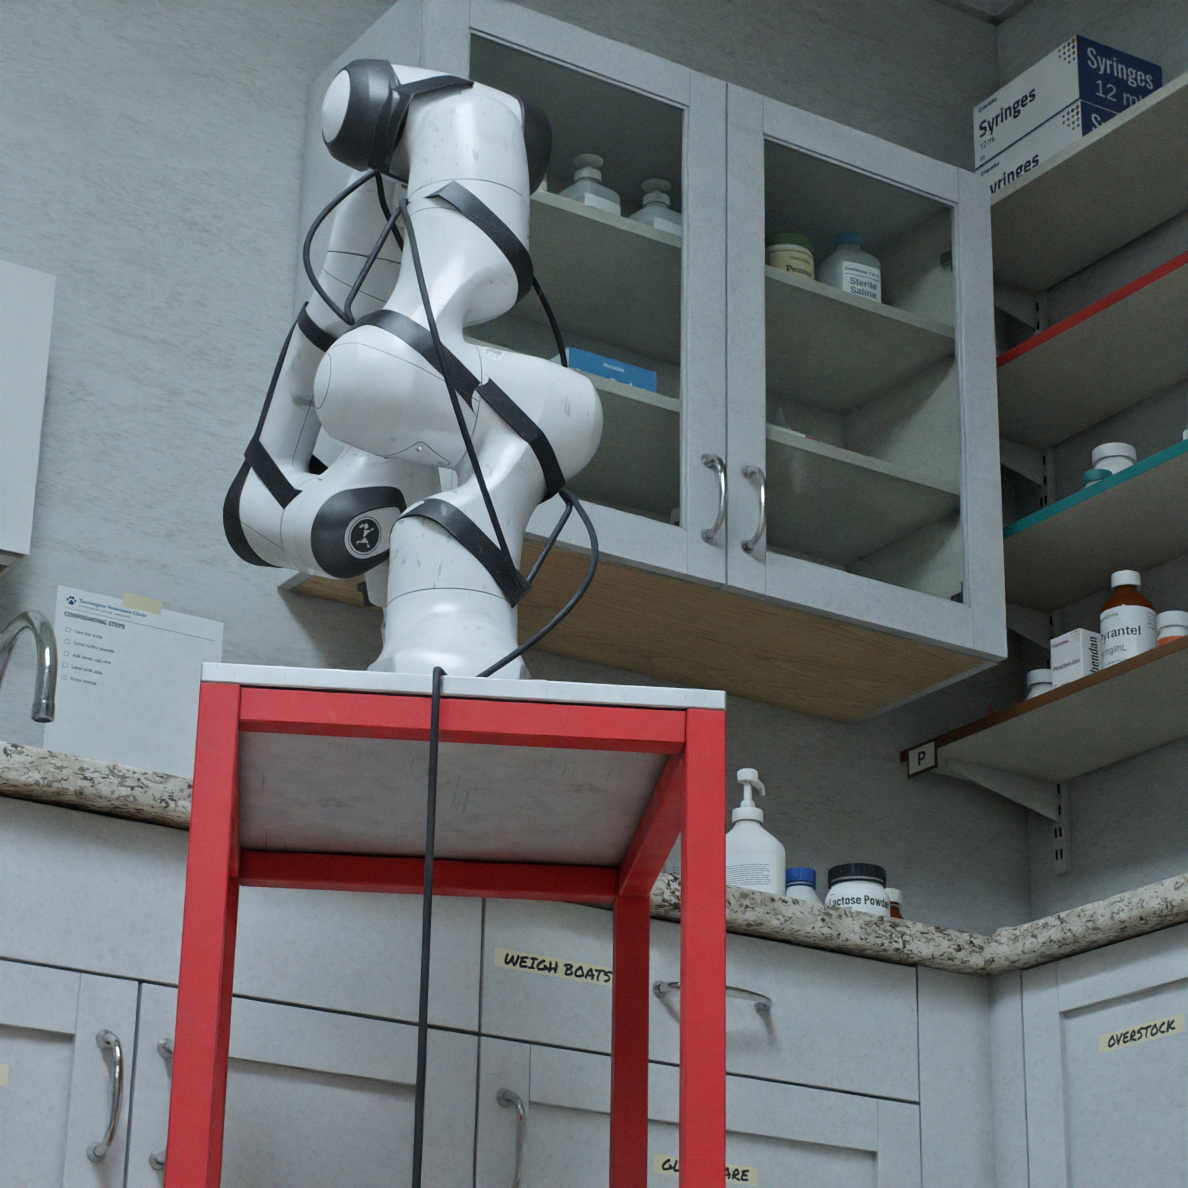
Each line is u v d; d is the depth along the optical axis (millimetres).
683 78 3703
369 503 2701
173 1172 1981
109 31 3637
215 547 3493
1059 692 3708
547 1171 2784
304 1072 2672
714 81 3732
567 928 2873
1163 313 3806
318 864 2519
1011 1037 3104
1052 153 4068
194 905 2050
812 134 3803
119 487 3445
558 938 2863
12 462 3251
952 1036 3106
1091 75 4065
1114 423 4124
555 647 3696
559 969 2852
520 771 2300
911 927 3074
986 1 4523
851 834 3910
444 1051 2752
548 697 2138
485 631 2315
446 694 2131
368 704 2121
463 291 2448
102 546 3408
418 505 2395
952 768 3938
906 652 3690
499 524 2355
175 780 2641
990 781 3970
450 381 2337
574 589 3504
